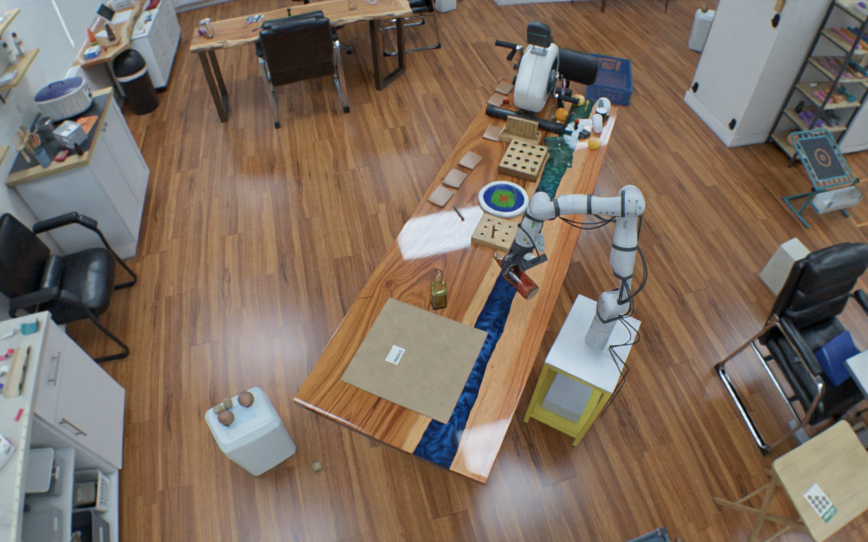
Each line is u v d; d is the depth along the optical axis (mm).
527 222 1814
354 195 3670
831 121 3649
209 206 3630
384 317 2130
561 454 2518
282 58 3686
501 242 2338
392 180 3764
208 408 2664
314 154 3966
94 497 2160
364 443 2564
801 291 2137
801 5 3029
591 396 2555
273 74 3816
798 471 1770
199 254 3345
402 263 2309
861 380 1915
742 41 3574
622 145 4040
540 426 2615
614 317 1973
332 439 2575
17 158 2659
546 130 2913
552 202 1729
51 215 2853
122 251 3273
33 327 1920
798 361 2261
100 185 2821
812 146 3468
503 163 2645
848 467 1758
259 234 3449
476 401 1904
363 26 5362
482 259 2322
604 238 3412
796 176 3869
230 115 4347
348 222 3507
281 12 3996
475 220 2469
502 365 1996
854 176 3908
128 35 4008
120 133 3221
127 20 4197
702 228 3477
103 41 3907
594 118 2848
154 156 4026
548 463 2491
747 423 2557
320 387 1938
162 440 2538
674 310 3049
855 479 1724
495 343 2057
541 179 2650
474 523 2313
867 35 3137
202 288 3168
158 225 3521
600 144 2780
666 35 5363
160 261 3310
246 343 2923
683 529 2247
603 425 2608
